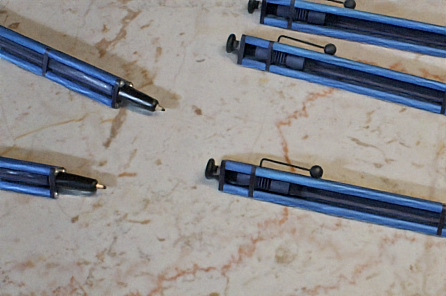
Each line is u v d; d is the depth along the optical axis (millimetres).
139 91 379
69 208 364
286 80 391
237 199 369
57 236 359
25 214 362
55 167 361
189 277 356
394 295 357
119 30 397
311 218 368
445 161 381
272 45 386
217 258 359
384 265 362
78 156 373
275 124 383
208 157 376
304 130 383
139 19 400
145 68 390
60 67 382
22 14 398
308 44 391
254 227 365
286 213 368
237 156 377
